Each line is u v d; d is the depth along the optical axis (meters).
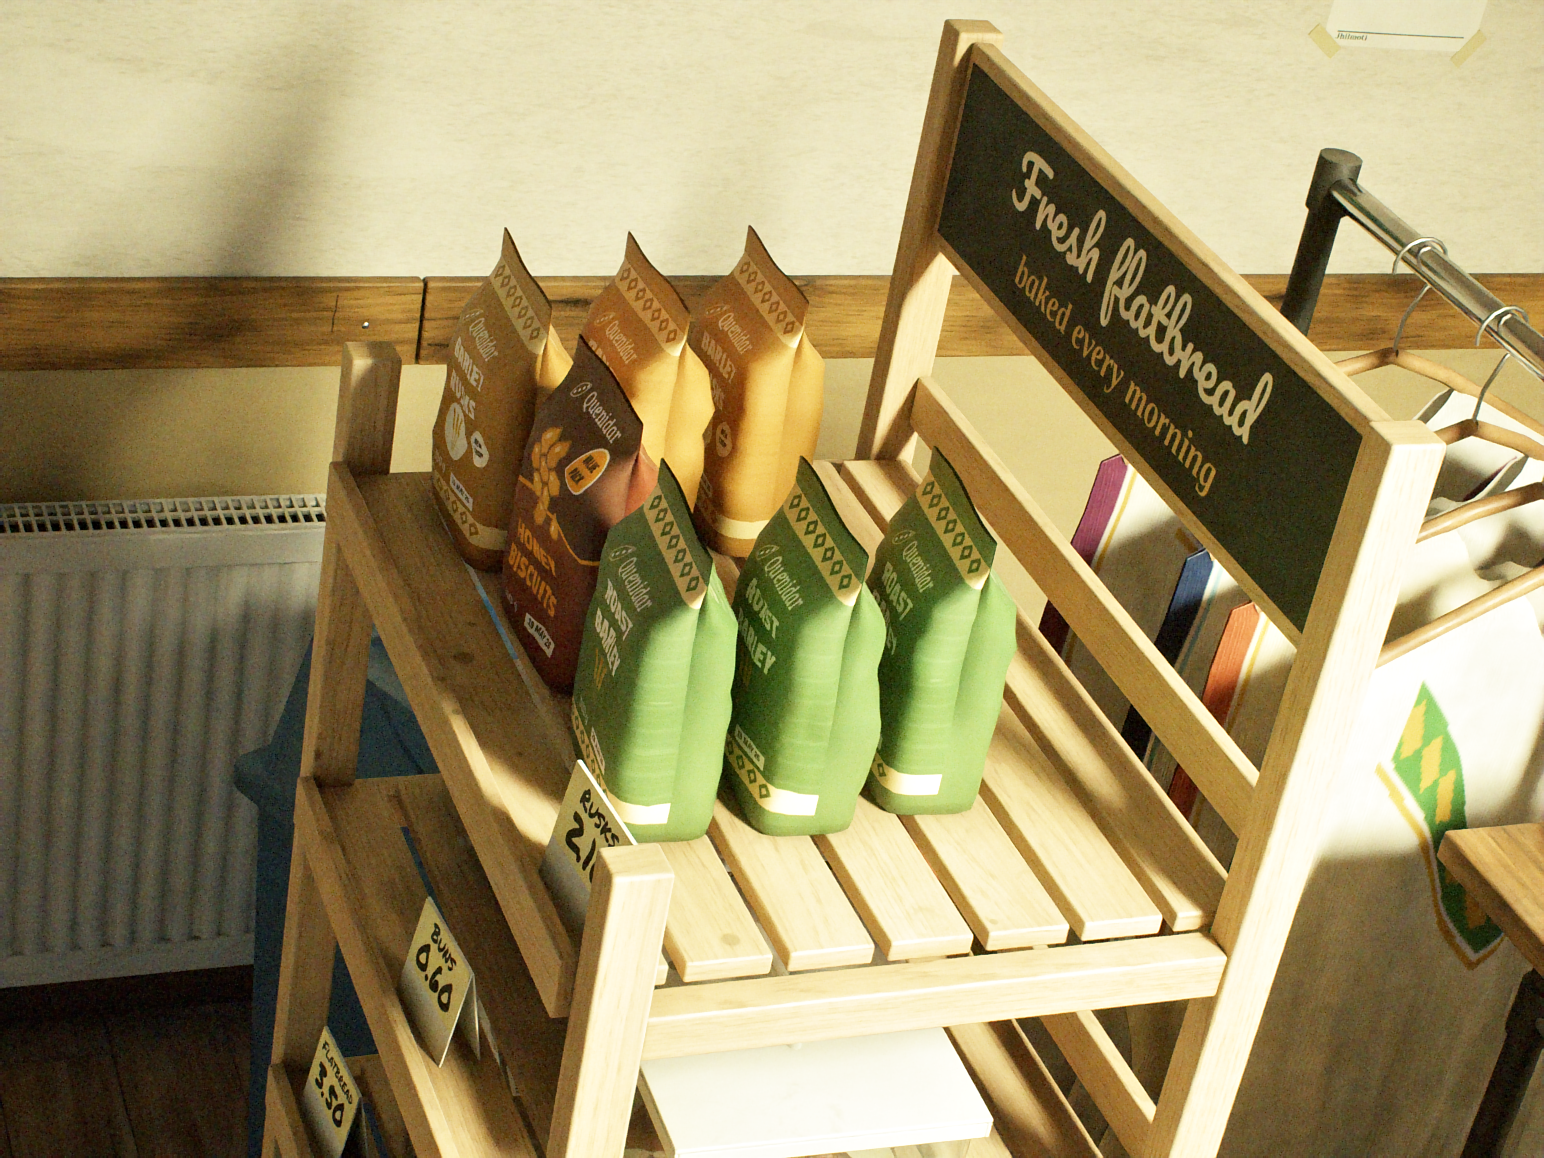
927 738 1.743
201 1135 3.315
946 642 1.714
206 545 3.055
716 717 1.667
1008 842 1.771
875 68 3.146
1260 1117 2.087
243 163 2.944
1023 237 1.953
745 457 1.968
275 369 3.085
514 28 2.969
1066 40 3.213
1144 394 1.812
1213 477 1.741
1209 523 1.747
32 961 3.270
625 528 1.707
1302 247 2.212
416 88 2.967
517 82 3.003
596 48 3.014
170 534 3.035
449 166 3.028
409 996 1.958
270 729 3.220
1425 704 1.907
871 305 3.288
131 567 3.038
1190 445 1.764
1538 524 2.119
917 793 1.765
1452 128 3.472
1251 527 1.704
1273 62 3.328
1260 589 1.699
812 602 1.669
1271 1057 2.056
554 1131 1.635
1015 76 1.963
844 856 1.729
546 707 1.812
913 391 2.157
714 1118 1.744
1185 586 2.007
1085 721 1.907
